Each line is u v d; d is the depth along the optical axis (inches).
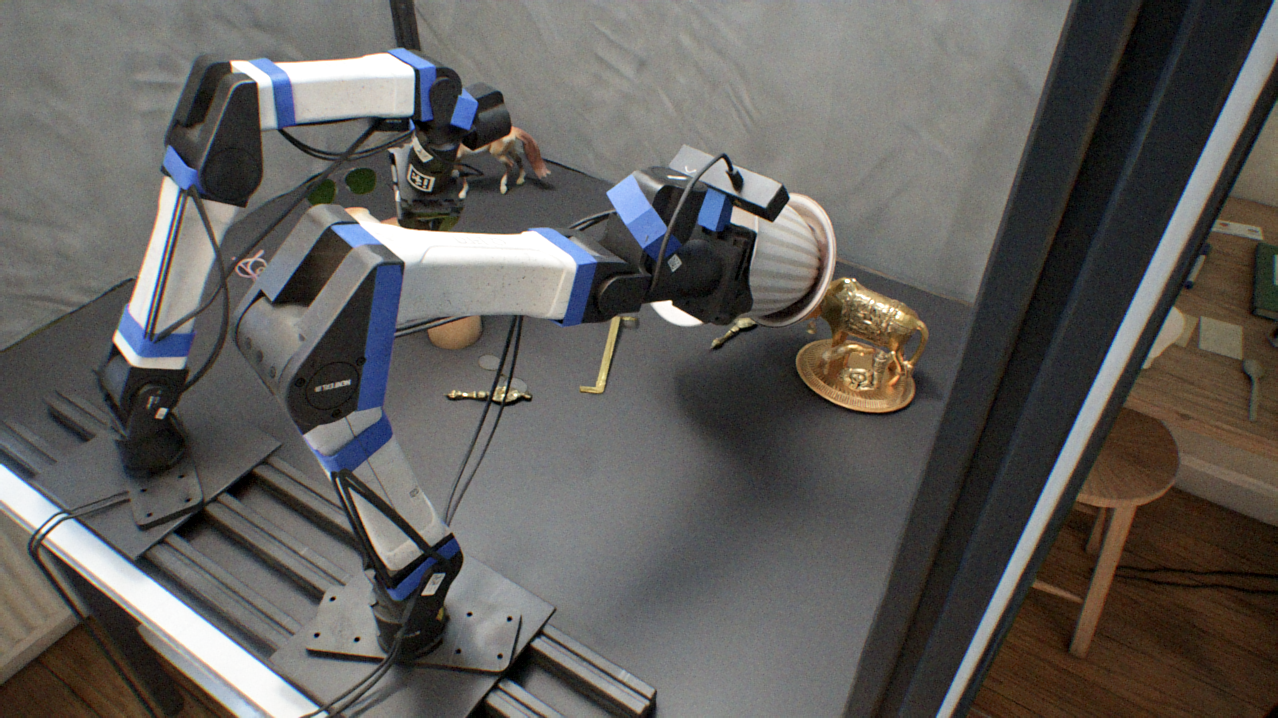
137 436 37.42
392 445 26.65
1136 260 7.02
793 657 34.70
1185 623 73.29
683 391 46.01
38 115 45.90
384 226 24.40
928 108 46.40
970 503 9.79
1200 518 81.41
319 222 23.33
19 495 41.06
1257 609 74.26
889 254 52.78
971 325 8.21
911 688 11.94
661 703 33.30
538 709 31.90
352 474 25.39
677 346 48.69
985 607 10.25
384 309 22.69
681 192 29.67
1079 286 7.42
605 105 58.10
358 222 23.70
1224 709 67.74
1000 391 8.74
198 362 47.79
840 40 46.82
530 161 59.45
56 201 48.15
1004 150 45.35
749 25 49.15
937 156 47.57
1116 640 72.20
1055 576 76.75
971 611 10.37
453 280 24.88
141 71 49.51
